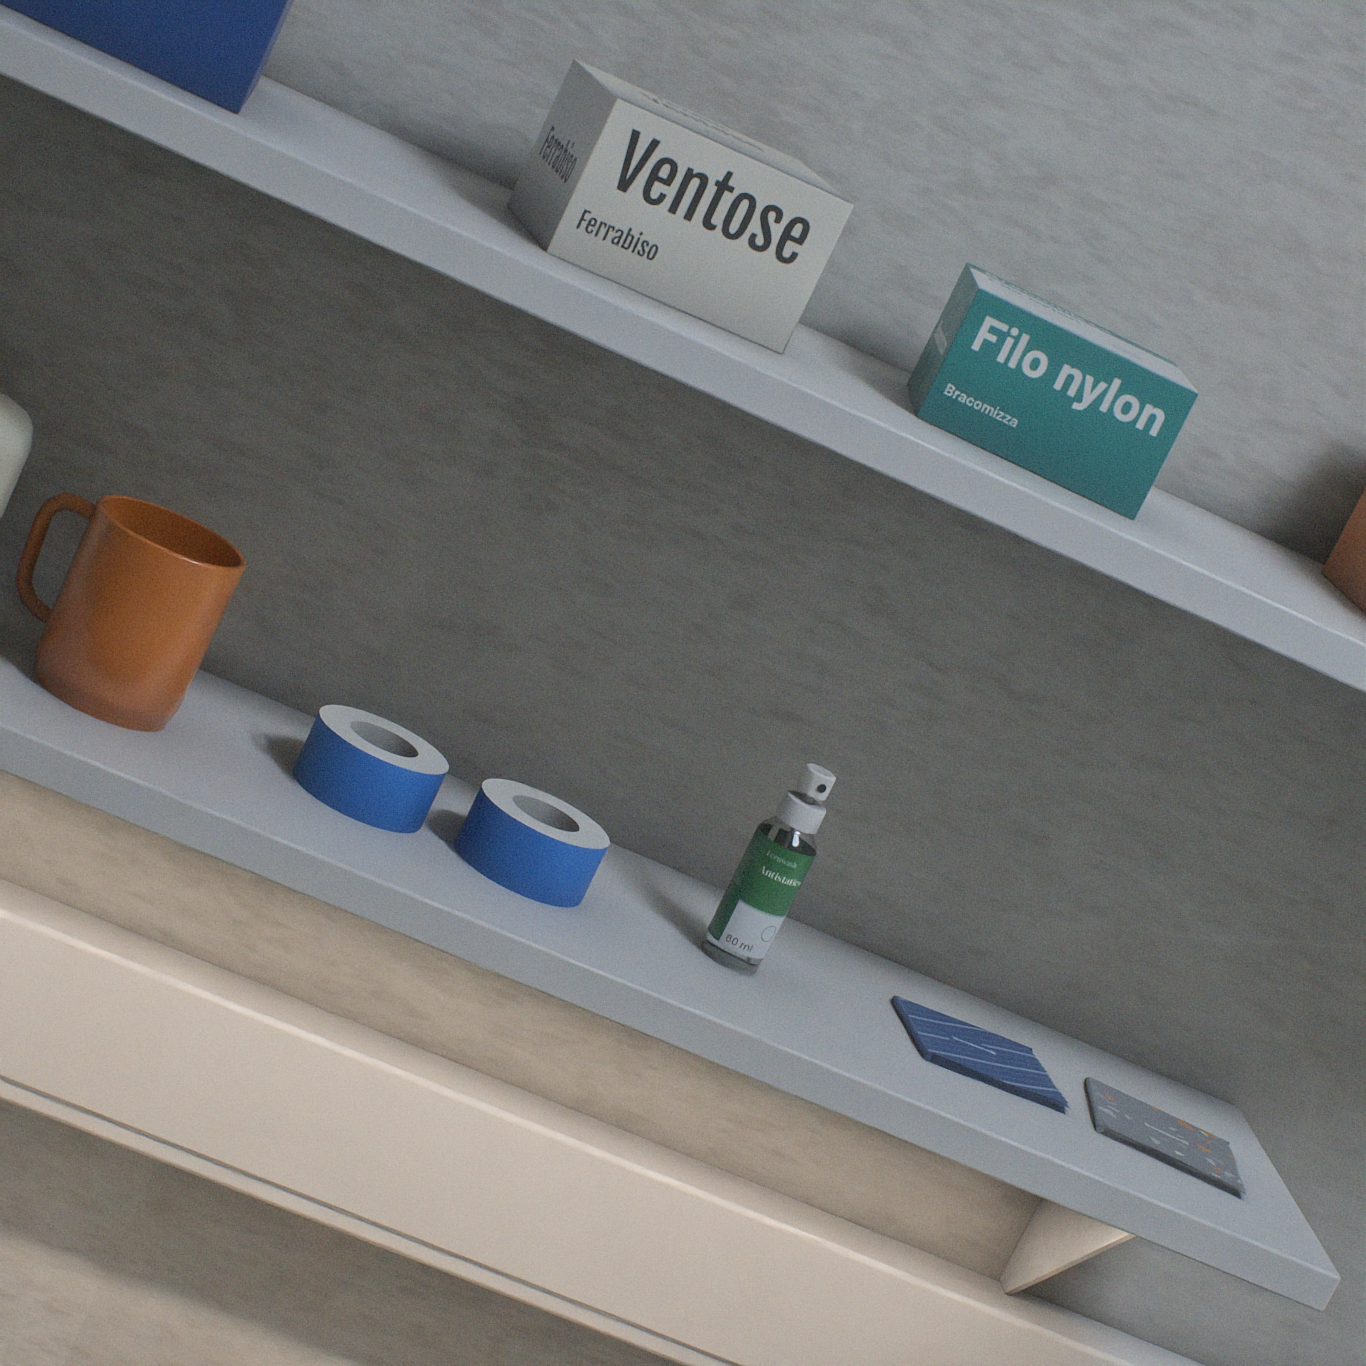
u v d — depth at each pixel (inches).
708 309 67.34
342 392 73.37
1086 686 76.76
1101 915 78.33
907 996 76.07
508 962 68.07
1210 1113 78.36
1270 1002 79.32
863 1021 72.99
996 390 68.34
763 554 75.22
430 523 74.34
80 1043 74.84
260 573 74.31
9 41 62.23
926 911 77.91
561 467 74.27
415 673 75.25
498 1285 77.36
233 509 73.86
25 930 74.01
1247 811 77.95
